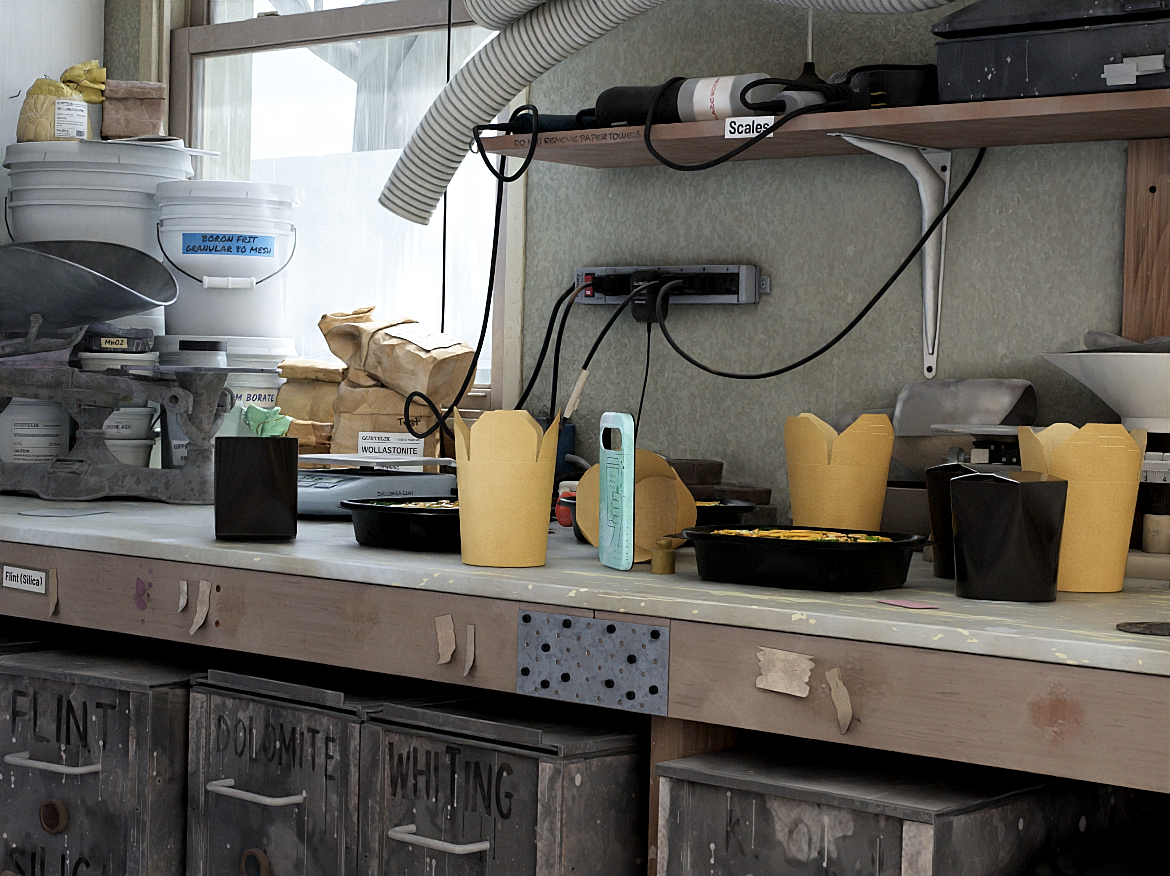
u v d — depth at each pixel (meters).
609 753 2.014
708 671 1.904
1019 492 1.942
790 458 2.342
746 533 2.109
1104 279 2.547
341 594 2.205
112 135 3.522
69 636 2.712
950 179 2.680
